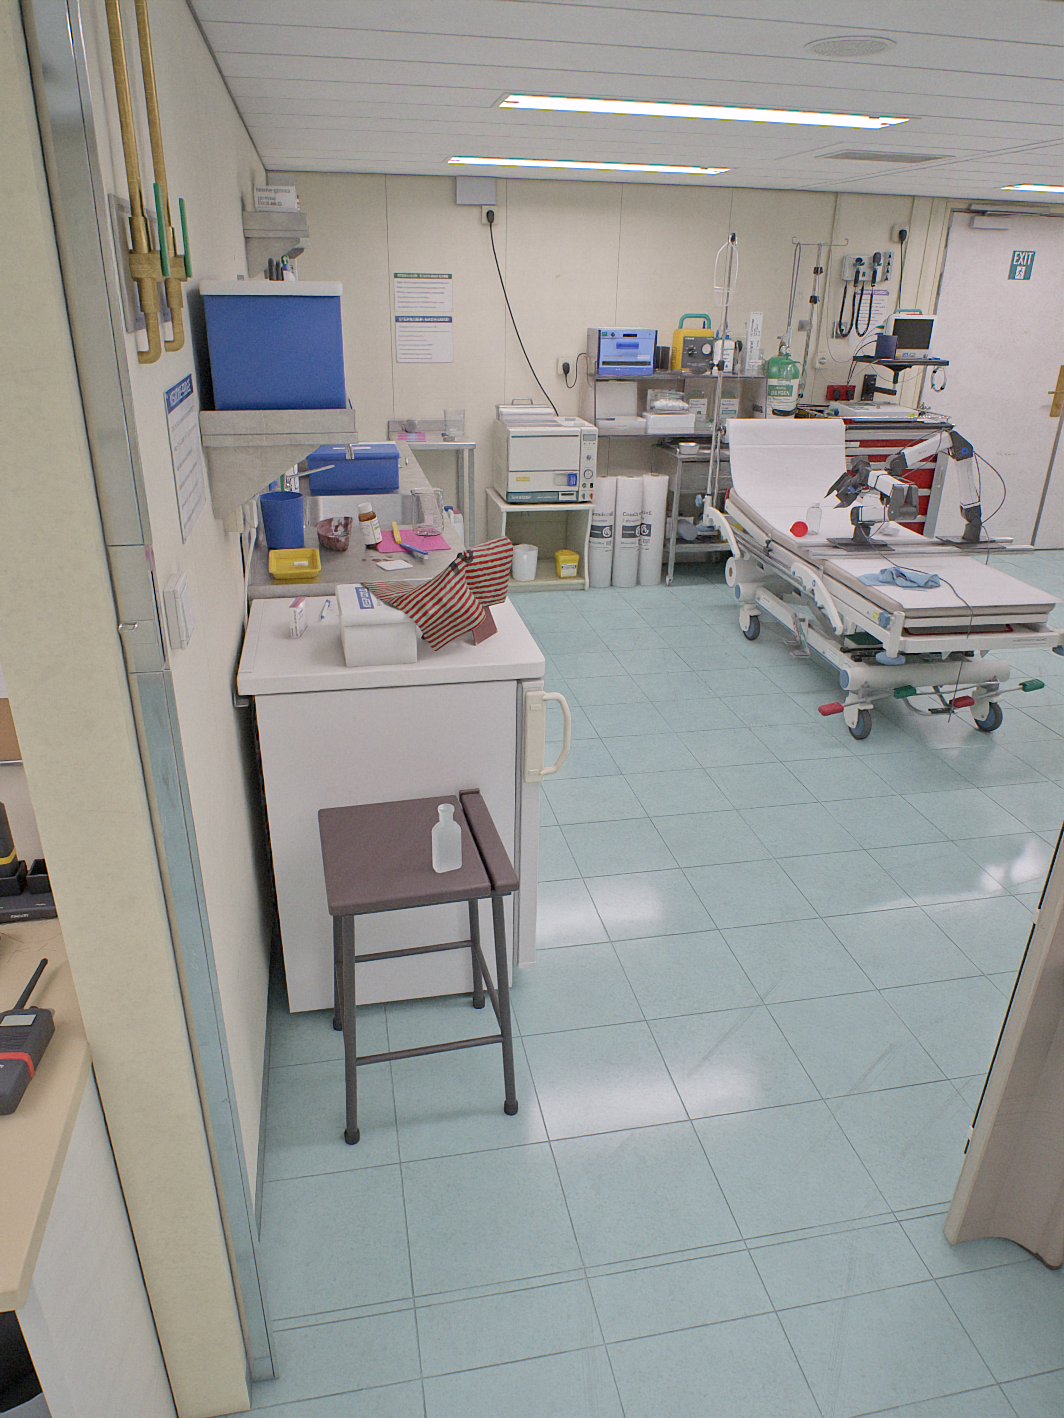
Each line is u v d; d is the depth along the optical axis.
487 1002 2.244
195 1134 1.170
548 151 3.807
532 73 2.395
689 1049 2.115
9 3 0.693
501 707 1.954
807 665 4.281
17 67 0.707
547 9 1.829
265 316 1.594
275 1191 1.765
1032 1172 1.606
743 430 4.605
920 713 3.492
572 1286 1.605
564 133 3.340
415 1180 1.793
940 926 2.537
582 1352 1.503
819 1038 2.151
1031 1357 1.500
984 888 2.701
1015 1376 1.473
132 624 0.935
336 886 1.681
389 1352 1.498
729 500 4.633
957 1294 1.597
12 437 0.812
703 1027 2.179
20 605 0.871
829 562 3.655
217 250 2.110
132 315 1.072
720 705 3.857
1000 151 3.492
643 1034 2.156
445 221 4.810
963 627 3.399
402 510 3.281
